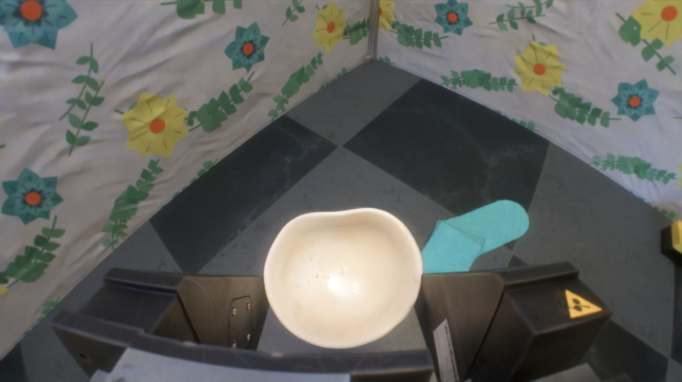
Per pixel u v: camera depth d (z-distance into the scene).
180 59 0.368
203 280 0.068
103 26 0.252
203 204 0.483
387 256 0.141
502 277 0.057
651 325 0.283
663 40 0.267
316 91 0.680
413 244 0.126
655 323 0.283
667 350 0.251
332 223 0.135
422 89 0.678
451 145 0.553
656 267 0.342
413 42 0.657
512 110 0.587
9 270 0.258
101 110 0.306
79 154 0.305
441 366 0.086
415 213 0.458
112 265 0.404
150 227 0.454
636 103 0.359
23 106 0.214
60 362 0.287
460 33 0.555
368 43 0.734
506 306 0.053
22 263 0.275
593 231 0.408
